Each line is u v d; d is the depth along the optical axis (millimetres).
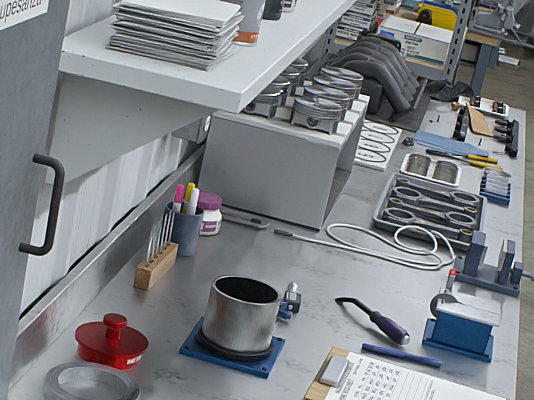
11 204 1302
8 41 1159
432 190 3177
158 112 1768
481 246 2660
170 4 1714
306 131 2751
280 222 2809
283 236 2730
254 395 2030
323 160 2740
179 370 2063
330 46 4630
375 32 4889
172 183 2632
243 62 1789
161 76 1645
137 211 2436
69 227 2072
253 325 2096
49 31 1261
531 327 5086
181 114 1761
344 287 2526
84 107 1793
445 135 3832
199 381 2040
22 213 1345
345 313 2406
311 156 2744
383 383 2147
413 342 2340
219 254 2564
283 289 2458
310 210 2787
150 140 1785
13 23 1156
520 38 11471
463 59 6034
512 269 2701
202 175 2822
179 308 2286
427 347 2331
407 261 2731
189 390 2006
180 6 1713
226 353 2109
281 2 2126
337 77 3065
